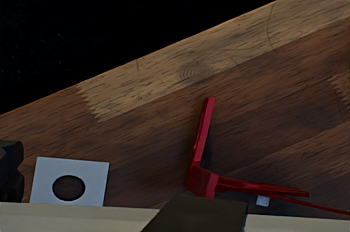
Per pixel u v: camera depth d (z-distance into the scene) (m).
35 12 1.268
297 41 0.451
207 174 0.338
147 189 0.437
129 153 0.437
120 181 0.436
